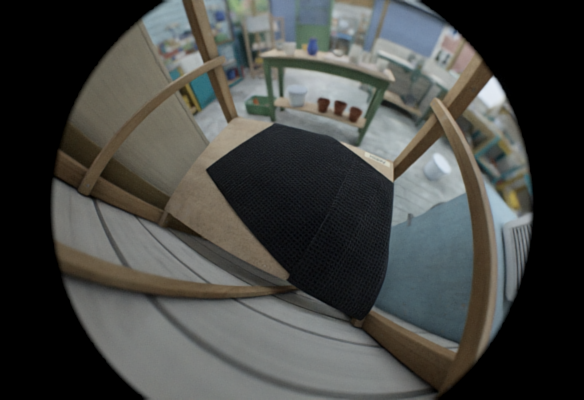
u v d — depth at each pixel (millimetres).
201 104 1746
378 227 292
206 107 1846
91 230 74
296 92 1172
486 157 1304
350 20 2460
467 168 100
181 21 750
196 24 140
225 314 132
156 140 319
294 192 326
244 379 54
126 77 136
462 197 288
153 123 283
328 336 166
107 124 152
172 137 374
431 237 398
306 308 281
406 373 72
